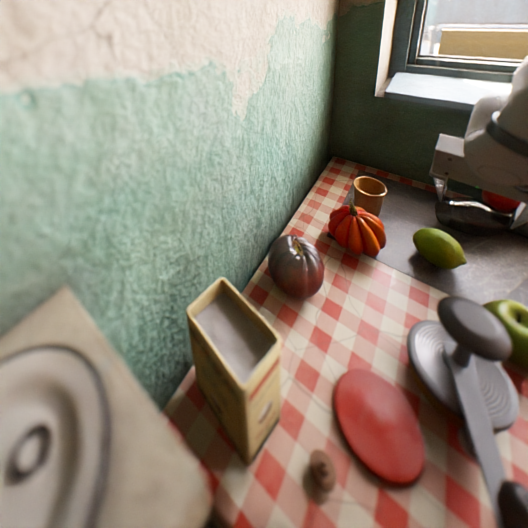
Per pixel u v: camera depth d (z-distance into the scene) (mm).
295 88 569
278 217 600
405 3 759
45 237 221
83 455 137
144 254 307
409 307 423
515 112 293
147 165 291
